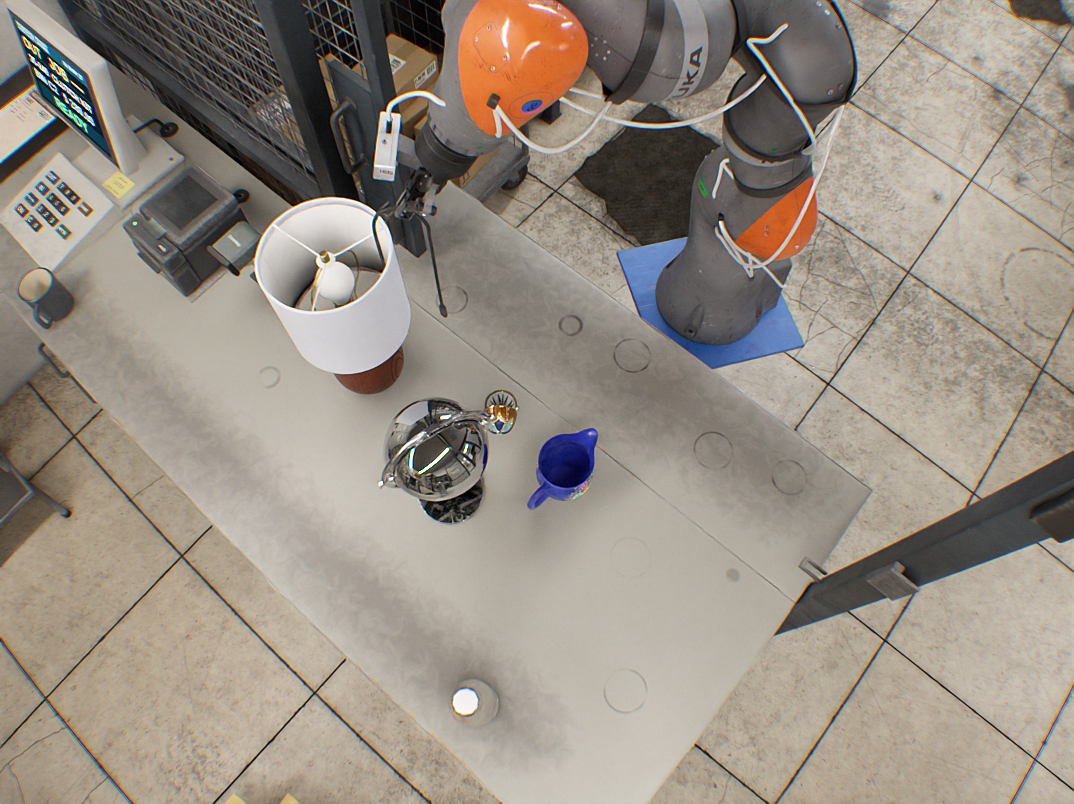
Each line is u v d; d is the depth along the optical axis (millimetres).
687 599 1300
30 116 1702
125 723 2055
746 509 1363
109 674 2107
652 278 1686
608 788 1180
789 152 1096
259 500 1354
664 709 1229
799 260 2697
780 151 1086
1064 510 626
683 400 1444
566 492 1279
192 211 1429
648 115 2952
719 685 1245
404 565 1315
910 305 2636
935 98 3041
